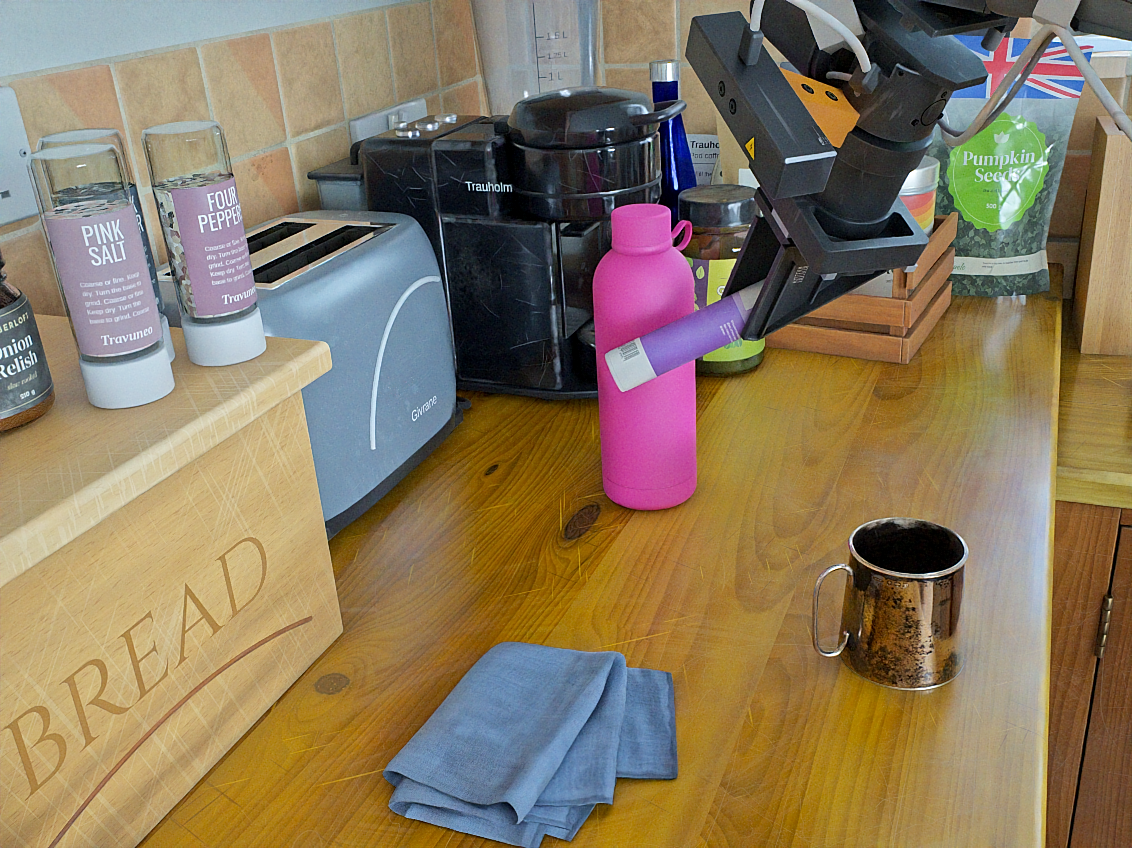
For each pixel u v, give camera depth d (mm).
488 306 1004
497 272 986
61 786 510
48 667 495
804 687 639
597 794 560
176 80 910
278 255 829
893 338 1055
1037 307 1177
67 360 638
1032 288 1212
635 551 784
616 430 811
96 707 524
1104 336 1145
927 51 584
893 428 937
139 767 555
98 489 492
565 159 919
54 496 483
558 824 548
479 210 968
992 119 561
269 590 638
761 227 697
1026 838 531
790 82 590
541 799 562
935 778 569
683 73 1380
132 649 541
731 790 569
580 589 745
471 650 690
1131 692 1013
